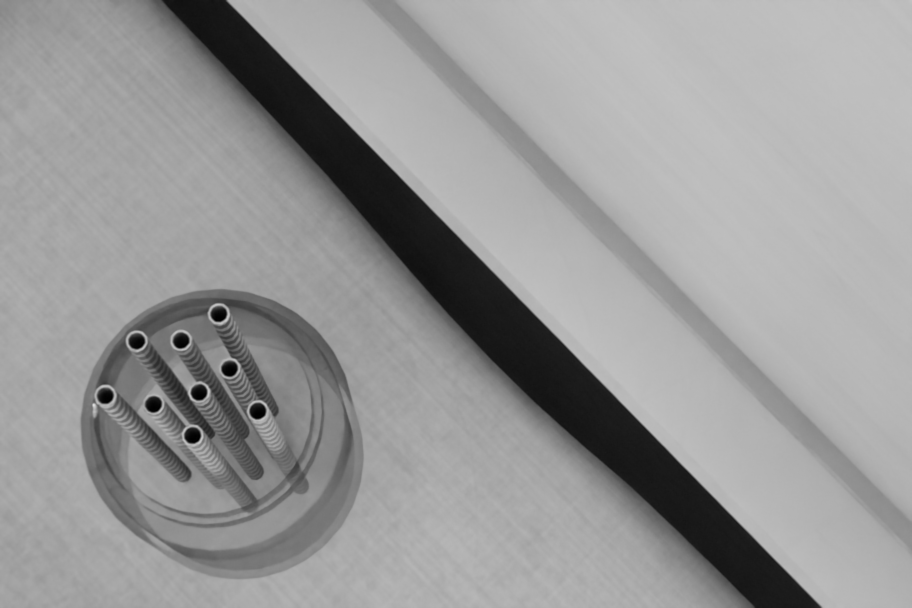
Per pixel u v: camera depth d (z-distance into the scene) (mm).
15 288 868
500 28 705
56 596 849
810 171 569
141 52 883
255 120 881
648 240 760
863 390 686
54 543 852
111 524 854
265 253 870
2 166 875
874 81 488
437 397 862
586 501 856
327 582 851
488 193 796
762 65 538
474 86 789
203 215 873
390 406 861
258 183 875
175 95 880
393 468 858
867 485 768
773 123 564
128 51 883
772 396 772
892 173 522
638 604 850
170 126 878
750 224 648
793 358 725
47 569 851
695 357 782
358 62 803
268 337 865
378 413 861
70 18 885
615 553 853
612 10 599
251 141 878
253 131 880
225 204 873
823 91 518
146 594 850
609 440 1149
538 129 766
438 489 856
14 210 873
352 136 1075
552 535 854
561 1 630
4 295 867
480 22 720
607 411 1087
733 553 1107
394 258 881
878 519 769
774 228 632
